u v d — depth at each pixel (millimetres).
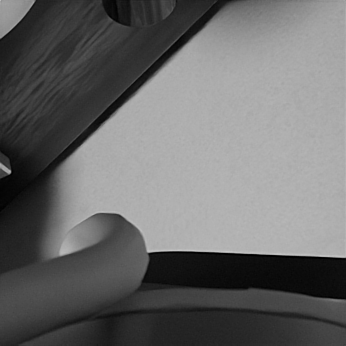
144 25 376
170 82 476
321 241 383
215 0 429
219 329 56
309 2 408
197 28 465
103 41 435
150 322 58
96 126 522
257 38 430
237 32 442
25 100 461
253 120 425
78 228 85
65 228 532
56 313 53
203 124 451
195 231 445
